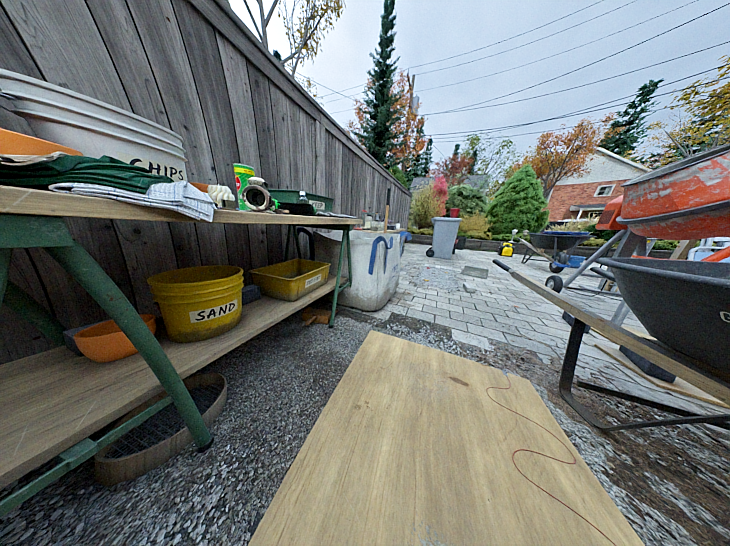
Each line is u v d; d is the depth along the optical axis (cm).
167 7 97.8
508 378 105.0
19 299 69.4
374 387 91.1
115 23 86.9
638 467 79.8
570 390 99.7
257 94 130.4
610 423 92.6
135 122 63.9
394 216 502.9
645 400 93.8
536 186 701.6
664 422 76.9
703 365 74.1
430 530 56.5
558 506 65.3
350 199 263.3
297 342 119.0
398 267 193.3
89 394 57.4
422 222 791.6
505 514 61.3
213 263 117.7
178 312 69.6
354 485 61.4
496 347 129.5
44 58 76.8
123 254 89.6
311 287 123.0
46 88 57.6
